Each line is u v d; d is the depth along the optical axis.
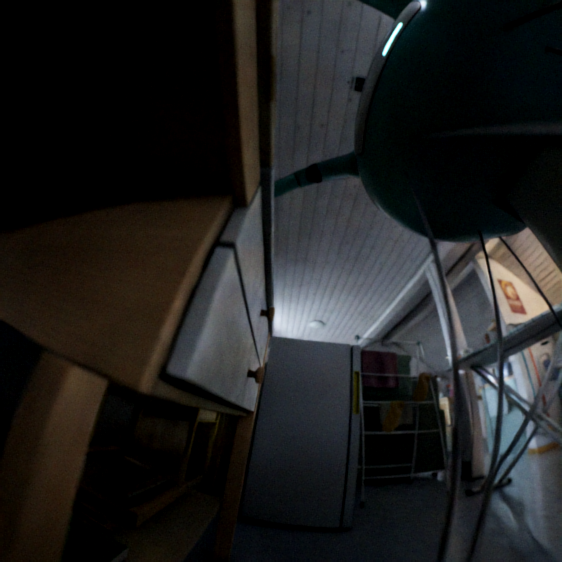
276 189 0.842
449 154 0.259
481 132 0.104
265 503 0.607
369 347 5.480
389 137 0.275
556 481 0.411
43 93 0.107
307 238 2.283
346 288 2.909
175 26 0.087
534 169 0.201
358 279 2.712
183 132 0.168
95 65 0.101
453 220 0.359
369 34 0.737
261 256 0.370
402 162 0.299
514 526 0.277
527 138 0.179
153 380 0.120
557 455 0.717
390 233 2.027
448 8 0.102
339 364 0.951
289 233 2.263
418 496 0.806
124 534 0.168
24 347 0.360
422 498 0.765
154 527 0.217
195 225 0.191
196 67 0.117
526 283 2.206
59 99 0.118
